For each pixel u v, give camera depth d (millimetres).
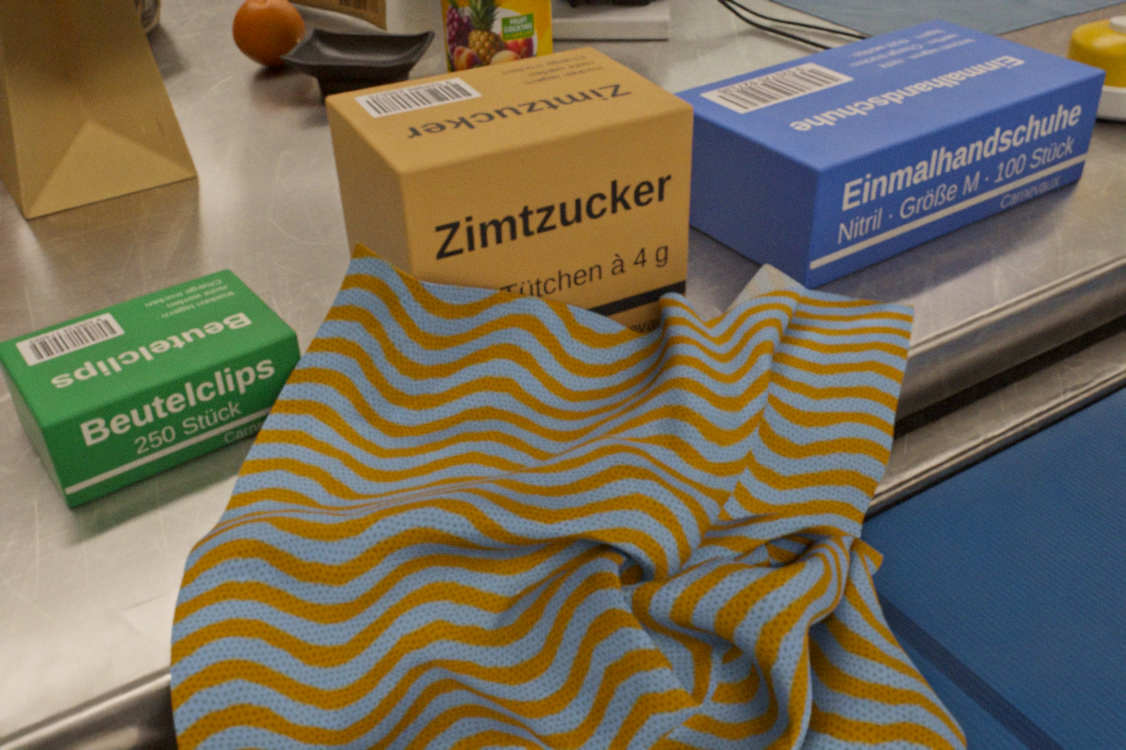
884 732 352
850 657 370
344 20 932
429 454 441
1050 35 867
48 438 401
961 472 495
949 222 588
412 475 431
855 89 593
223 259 584
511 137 431
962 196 584
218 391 437
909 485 477
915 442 500
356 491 423
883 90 591
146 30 903
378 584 381
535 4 740
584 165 443
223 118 751
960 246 582
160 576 390
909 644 410
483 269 444
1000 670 399
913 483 478
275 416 442
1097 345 563
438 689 366
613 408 463
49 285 564
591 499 392
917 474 481
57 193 635
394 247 439
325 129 732
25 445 454
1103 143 690
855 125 552
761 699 369
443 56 851
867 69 619
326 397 453
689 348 453
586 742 369
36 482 434
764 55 840
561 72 491
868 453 463
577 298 474
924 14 915
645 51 853
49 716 340
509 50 745
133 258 586
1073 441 508
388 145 426
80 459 413
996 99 577
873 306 530
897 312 526
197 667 356
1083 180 646
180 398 428
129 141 655
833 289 547
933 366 514
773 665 350
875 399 480
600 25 871
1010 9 923
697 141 578
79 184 640
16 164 613
